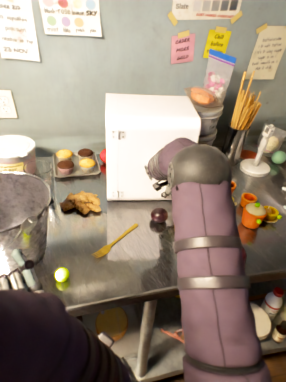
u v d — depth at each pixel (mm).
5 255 756
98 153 1478
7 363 208
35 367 232
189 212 412
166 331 1370
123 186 1043
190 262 396
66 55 1182
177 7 1181
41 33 1124
